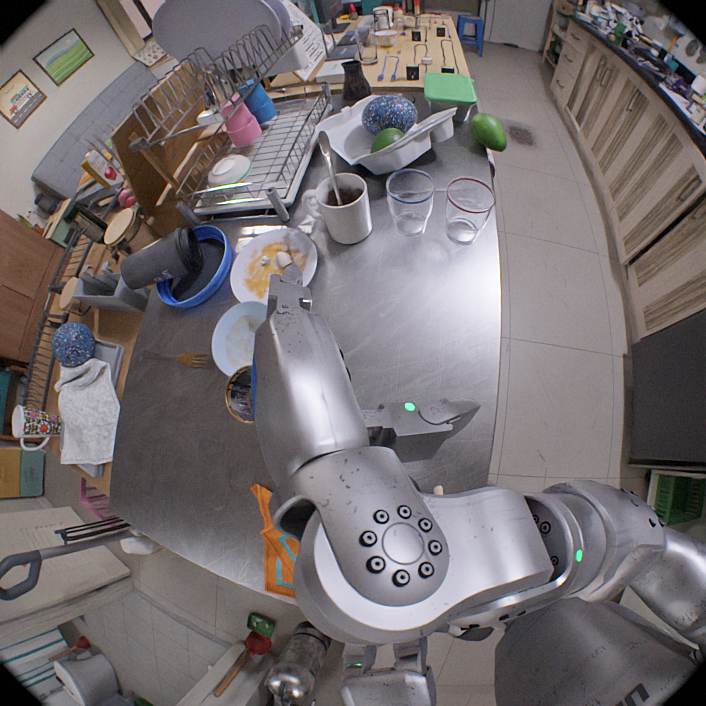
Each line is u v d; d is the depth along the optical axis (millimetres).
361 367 411
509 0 1350
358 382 406
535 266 1217
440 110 540
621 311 1080
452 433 162
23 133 908
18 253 1057
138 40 1374
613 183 1029
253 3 222
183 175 689
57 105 1074
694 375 560
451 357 394
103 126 1529
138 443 441
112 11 866
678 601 61
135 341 500
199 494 399
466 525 84
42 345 650
